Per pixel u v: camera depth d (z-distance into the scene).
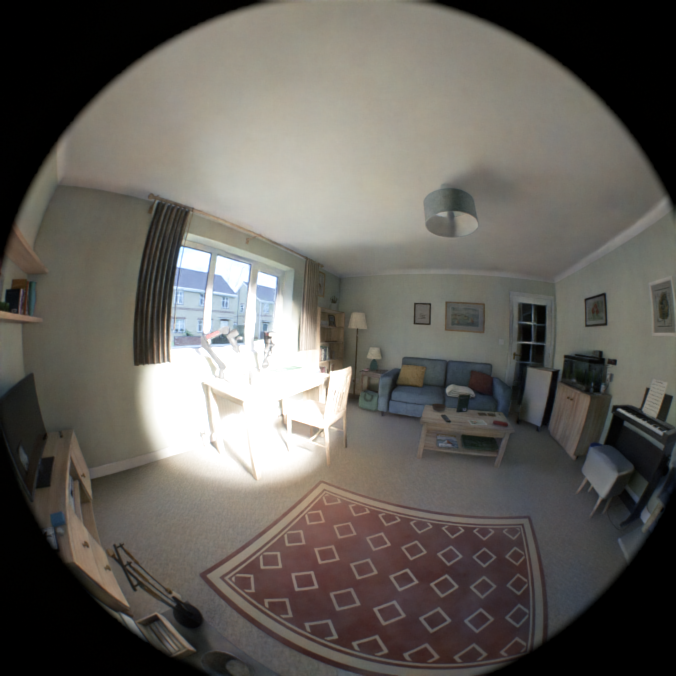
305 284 2.715
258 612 0.289
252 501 1.086
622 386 0.681
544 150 0.405
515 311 2.655
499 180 0.884
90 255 0.556
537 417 1.934
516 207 1.100
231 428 1.998
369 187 1.339
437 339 3.301
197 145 0.626
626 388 0.614
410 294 3.467
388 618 0.315
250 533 0.800
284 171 1.117
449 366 3.024
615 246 0.606
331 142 0.852
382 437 2.252
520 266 2.270
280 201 1.528
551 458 1.247
